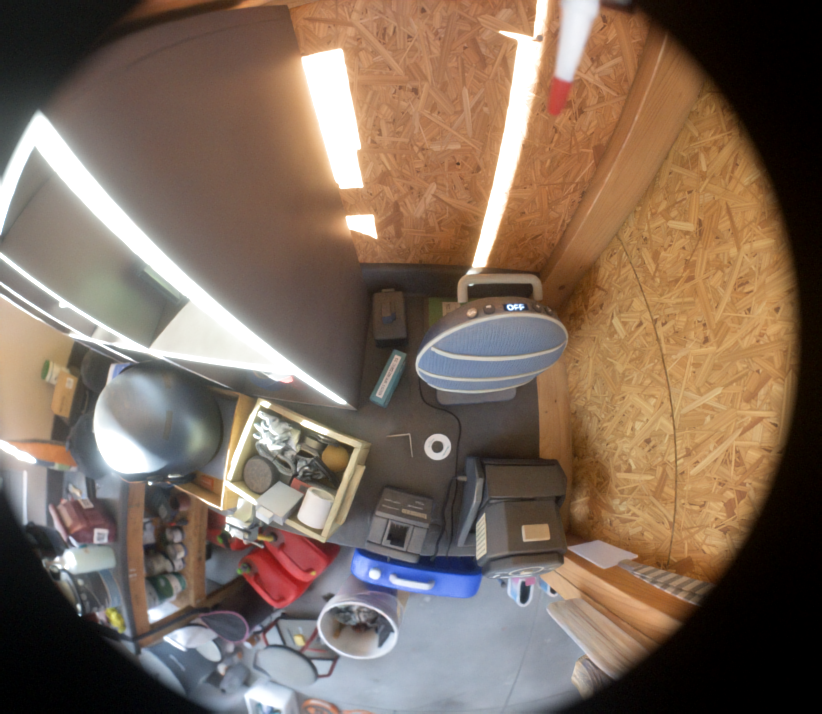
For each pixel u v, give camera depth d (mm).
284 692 557
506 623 809
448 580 655
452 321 348
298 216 238
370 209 447
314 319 304
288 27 126
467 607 904
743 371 104
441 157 333
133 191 70
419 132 299
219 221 133
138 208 75
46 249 123
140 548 481
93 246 193
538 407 512
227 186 133
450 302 634
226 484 402
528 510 308
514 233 451
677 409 202
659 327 253
